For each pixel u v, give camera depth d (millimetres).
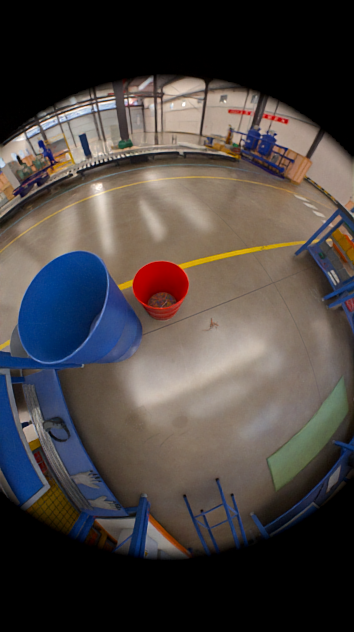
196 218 1235
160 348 830
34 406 518
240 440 635
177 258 1042
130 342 633
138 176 1715
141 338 837
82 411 680
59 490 348
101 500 338
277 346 836
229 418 691
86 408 689
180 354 820
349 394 641
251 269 1038
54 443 457
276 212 1481
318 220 1739
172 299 903
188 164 2076
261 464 548
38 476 143
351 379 693
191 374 784
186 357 815
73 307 635
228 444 630
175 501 464
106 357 496
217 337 855
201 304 923
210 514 394
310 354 810
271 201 1627
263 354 820
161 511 420
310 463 464
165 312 675
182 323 880
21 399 643
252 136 2027
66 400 693
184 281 684
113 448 611
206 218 1244
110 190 1521
